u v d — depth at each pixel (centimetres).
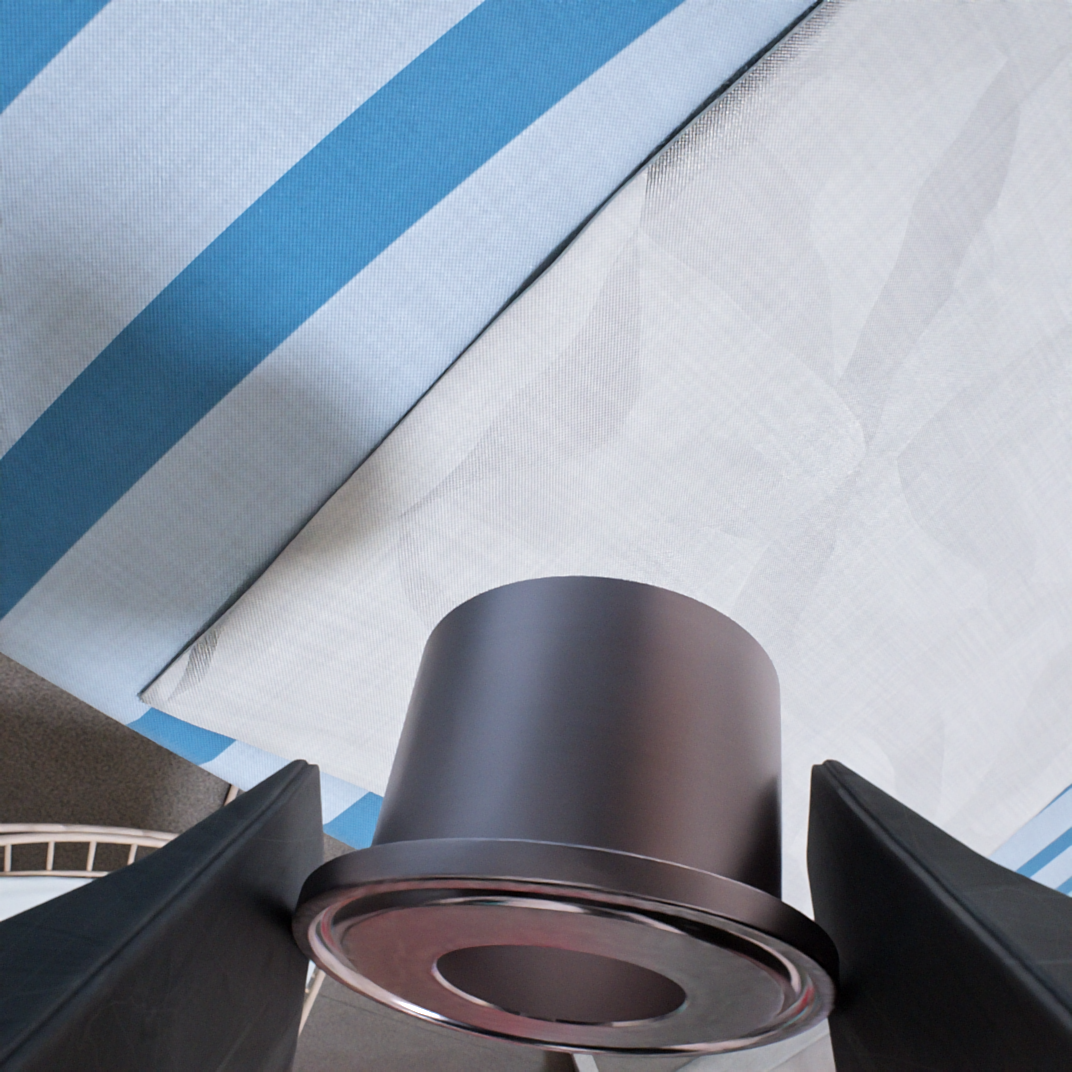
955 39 13.7
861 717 23.1
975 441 18.9
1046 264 16.9
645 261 14.5
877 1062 7.0
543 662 8.5
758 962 7.2
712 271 14.9
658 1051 9.6
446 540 16.2
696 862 7.3
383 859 7.0
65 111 10.9
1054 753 27.9
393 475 15.2
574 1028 9.2
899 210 15.2
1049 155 15.5
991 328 17.3
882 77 13.7
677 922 6.8
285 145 12.0
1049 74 14.6
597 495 16.7
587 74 12.7
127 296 12.5
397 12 11.5
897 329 16.6
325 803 19.1
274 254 12.8
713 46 12.9
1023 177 15.5
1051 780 28.9
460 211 13.3
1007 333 17.6
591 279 14.3
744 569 18.8
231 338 13.3
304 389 14.1
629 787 7.6
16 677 114.2
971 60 14.0
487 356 14.6
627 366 15.4
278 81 11.6
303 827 9.0
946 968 5.9
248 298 13.1
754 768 8.4
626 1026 8.9
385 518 15.6
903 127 14.4
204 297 12.8
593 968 9.4
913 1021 6.4
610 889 6.4
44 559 14.2
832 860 8.5
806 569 19.4
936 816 27.6
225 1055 6.7
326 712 17.5
